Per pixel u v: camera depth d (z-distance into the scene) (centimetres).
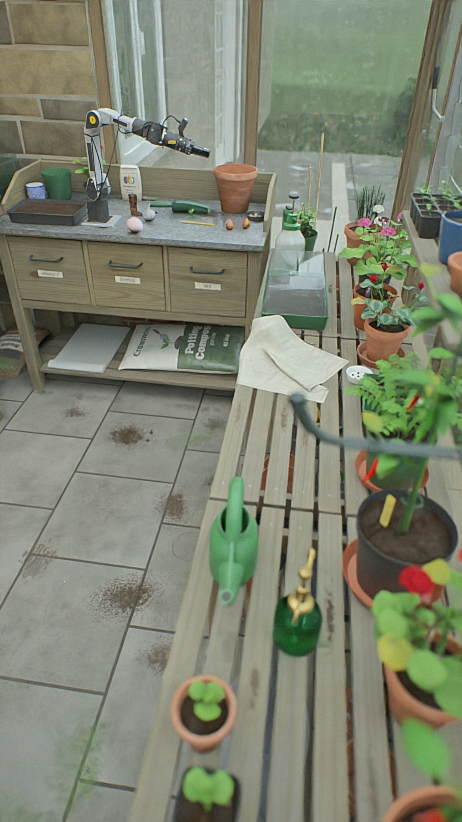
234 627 93.5
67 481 232.9
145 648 173.4
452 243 107.1
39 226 232.7
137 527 213.2
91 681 164.8
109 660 170.1
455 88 173.7
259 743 78.9
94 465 241.2
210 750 77.0
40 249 237.6
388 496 90.9
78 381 294.4
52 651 172.1
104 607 184.9
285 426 138.2
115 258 234.9
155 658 170.5
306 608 84.9
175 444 253.6
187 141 205.8
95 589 190.5
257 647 90.7
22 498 224.6
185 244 223.1
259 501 122.1
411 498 86.9
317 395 149.1
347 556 103.9
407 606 76.0
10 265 244.3
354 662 88.9
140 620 181.3
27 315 261.9
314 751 78.2
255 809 72.4
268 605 97.0
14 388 287.8
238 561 95.3
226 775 66.1
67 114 256.4
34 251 238.6
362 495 119.2
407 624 72.2
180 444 253.6
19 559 200.1
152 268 235.2
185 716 75.2
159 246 228.8
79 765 146.6
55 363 279.5
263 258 277.7
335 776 75.7
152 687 163.6
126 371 279.0
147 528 212.9
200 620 94.4
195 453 248.7
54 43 240.2
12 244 238.1
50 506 221.3
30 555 201.3
